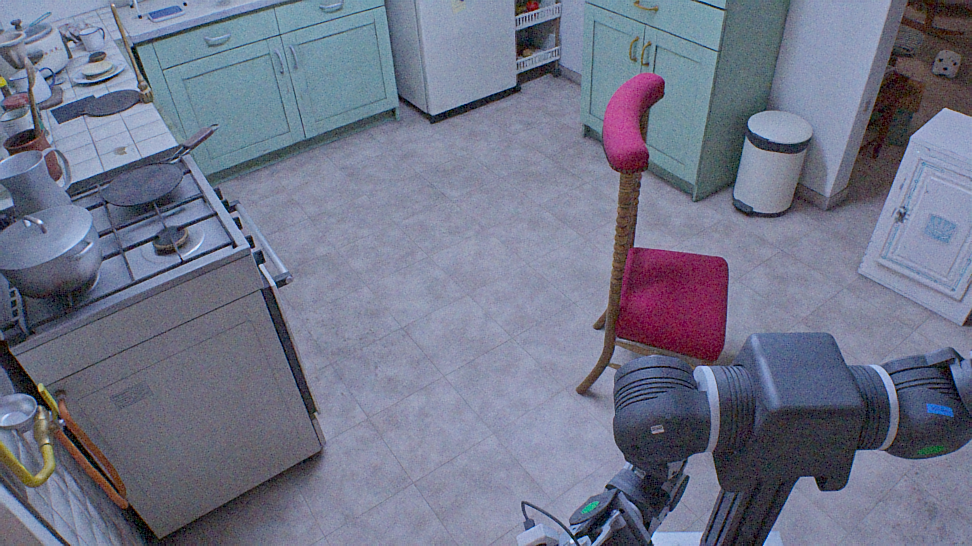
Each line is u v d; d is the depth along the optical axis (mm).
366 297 2641
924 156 2171
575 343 2398
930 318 2397
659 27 2731
